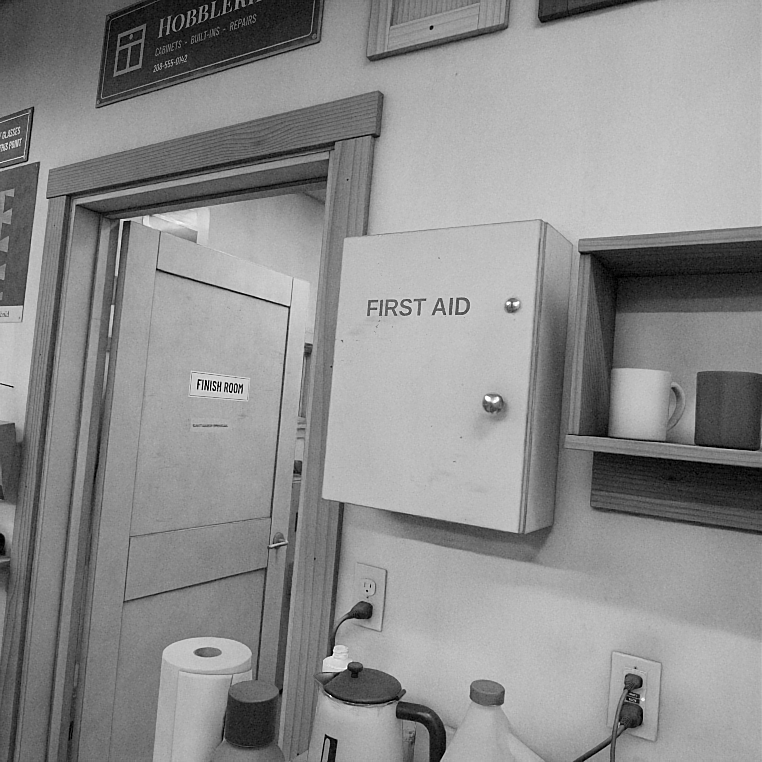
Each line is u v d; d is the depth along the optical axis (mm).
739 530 915
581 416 895
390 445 1061
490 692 795
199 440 2290
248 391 2491
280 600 2703
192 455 2265
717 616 921
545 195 1113
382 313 1091
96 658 1962
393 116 1299
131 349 2020
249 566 2531
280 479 2667
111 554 1992
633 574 986
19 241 2034
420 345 1046
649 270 968
